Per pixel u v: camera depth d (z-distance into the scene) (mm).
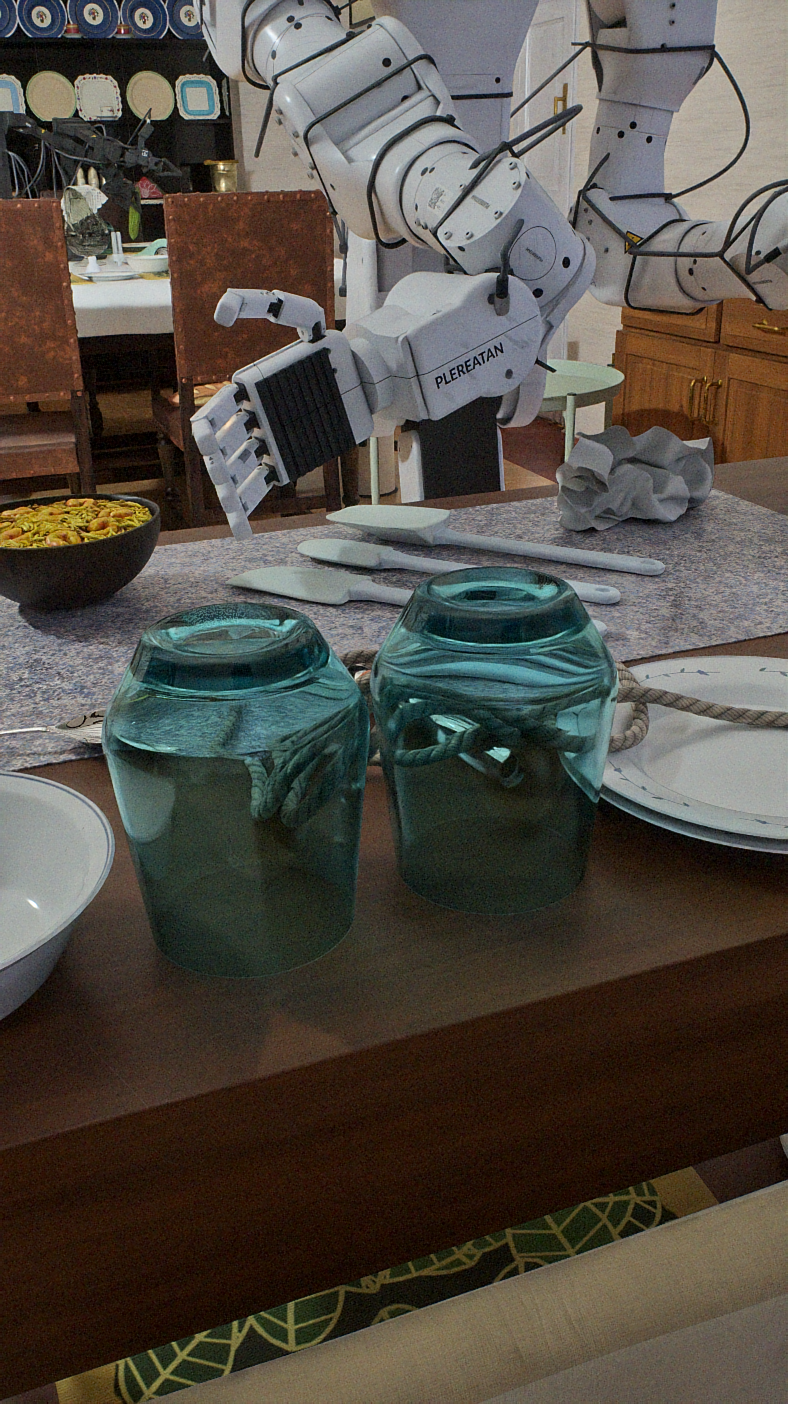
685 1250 367
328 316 2886
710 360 2732
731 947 411
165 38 5652
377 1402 328
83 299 3078
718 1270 364
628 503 899
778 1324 374
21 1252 399
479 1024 381
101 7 5647
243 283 2777
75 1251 407
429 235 898
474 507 952
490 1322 346
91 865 399
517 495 988
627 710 547
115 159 3671
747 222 1110
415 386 786
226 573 809
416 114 969
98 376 5131
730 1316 363
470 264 831
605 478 857
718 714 543
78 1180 348
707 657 592
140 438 4401
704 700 567
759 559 808
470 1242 914
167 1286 429
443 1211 467
